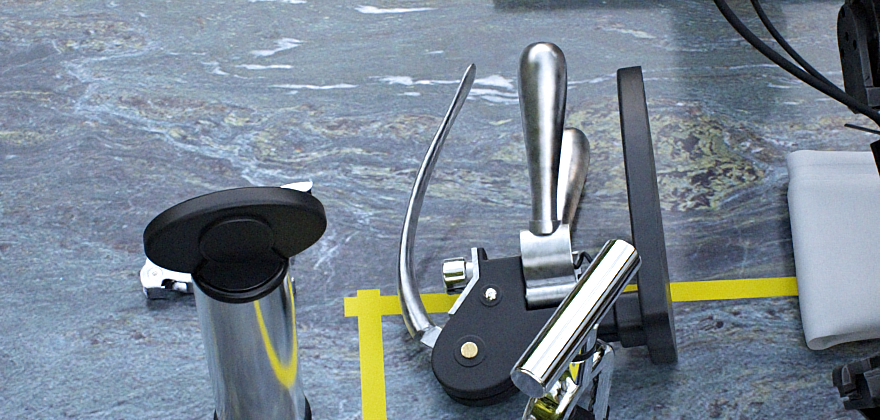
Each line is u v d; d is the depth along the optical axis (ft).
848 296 3.445
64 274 3.589
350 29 3.968
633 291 3.322
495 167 3.745
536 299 3.351
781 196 3.702
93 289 3.568
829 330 3.422
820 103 3.848
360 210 3.681
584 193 3.706
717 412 3.405
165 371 3.458
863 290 3.444
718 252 3.620
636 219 3.267
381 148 3.774
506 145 3.778
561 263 3.340
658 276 3.217
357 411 3.408
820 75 2.941
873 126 3.812
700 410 3.407
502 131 3.800
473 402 3.376
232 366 3.098
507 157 3.760
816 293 3.470
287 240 2.929
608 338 3.376
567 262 3.338
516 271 3.378
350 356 3.479
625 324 3.297
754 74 3.895
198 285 2.946
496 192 3.707
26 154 3.767
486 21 3.981
